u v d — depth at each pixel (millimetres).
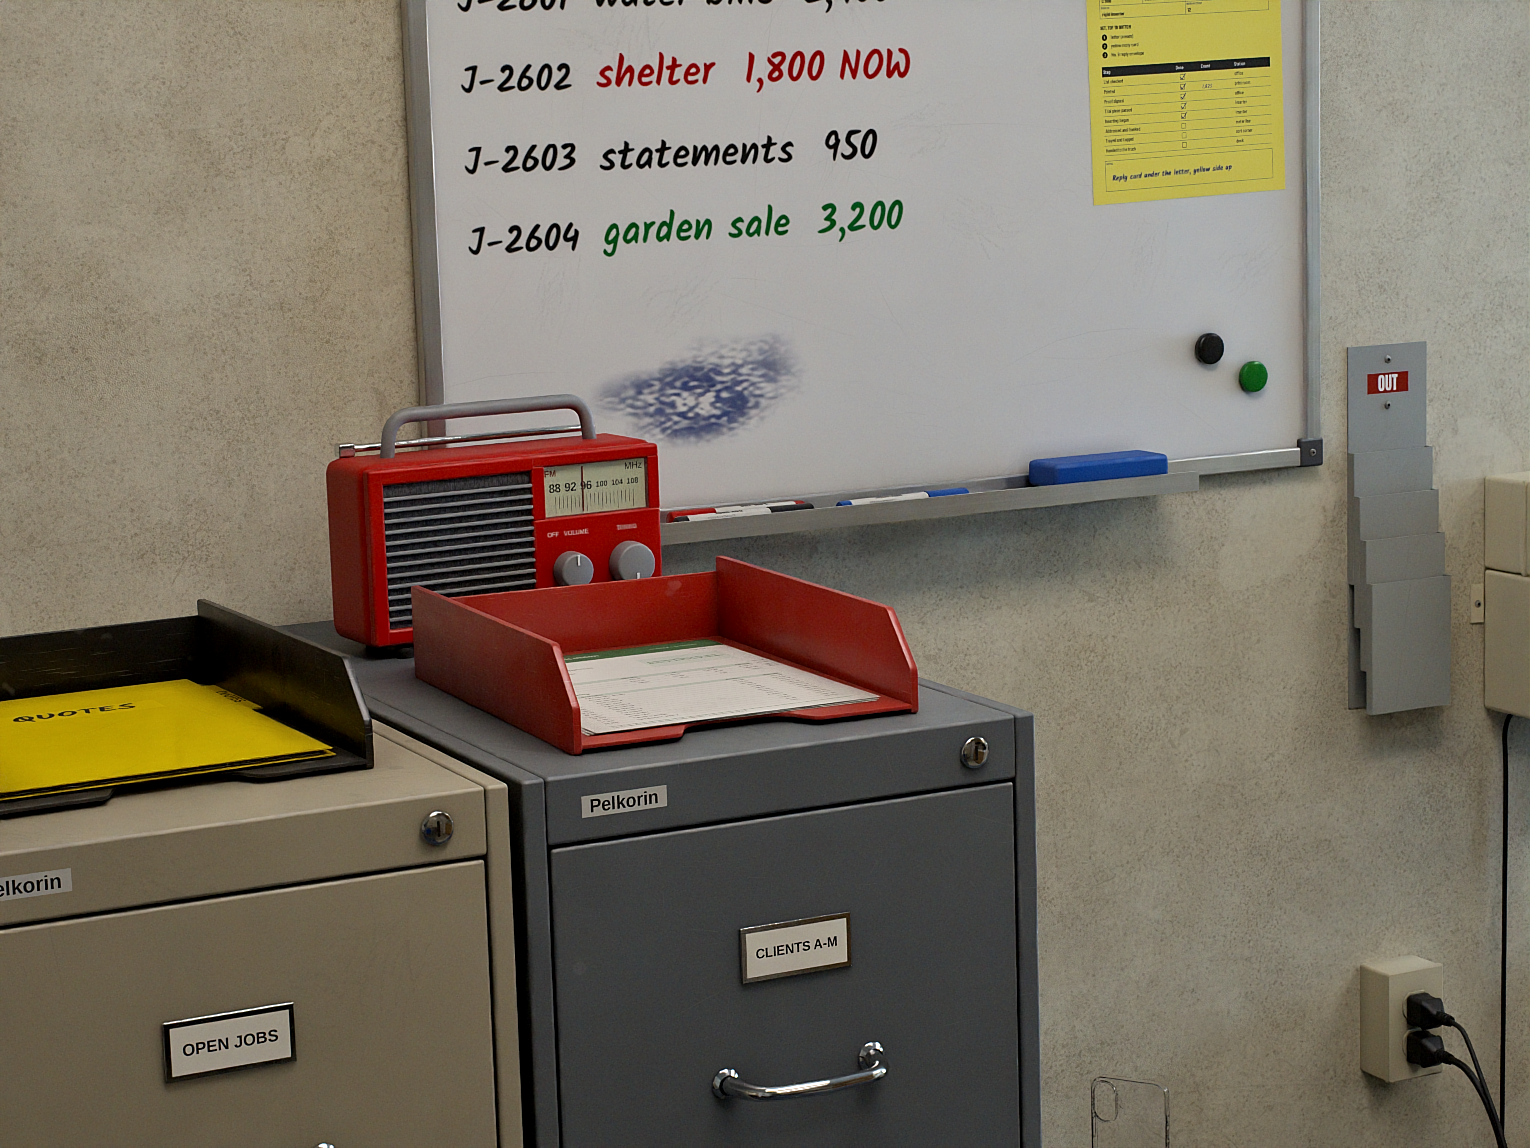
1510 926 3248
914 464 2850
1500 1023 3258
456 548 2445
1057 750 2971
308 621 2620
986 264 2858
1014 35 2842
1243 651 3053
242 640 2230
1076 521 2949
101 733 2109
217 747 2052
